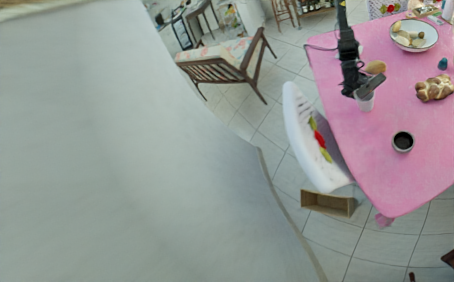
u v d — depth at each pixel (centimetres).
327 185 24.6
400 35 105.4
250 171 40.2
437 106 68.9
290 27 237.9
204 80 78.1
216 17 194.9
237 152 42.5
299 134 36.1
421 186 37.5
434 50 103.5
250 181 30.0
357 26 119.0
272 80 147.6
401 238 30.9
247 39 135.9
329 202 57.8
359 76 57.1
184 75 75.0
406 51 101.3
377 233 35.8
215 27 202.5
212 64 67.8
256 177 40.9
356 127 57.7
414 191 35.7
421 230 39.0
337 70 83.6
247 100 115.8
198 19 158.8
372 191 34.8
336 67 85.3
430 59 96.2
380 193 34.5
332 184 26.1
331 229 30.7
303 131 39.9
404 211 27.3
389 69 87.7
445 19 136.6
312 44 97.6
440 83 74.1
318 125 58.5
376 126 59.3
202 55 60.8
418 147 52.1
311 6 227.2
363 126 58.6
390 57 95.8
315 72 78.5
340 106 65.0
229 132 48.6
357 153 47.7
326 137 60.1
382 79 54.0
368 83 48.7
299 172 74.9
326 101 65.2
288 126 37.1
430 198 32.1
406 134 53.3
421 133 57.4
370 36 112.0
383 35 114.0
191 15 116.7
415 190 36.1
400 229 41.2
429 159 47.5
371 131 57.1
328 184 25.1
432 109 67.5
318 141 46.1
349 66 49.7
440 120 62.6
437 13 141.8
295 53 190.0
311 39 100.9
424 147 52.0
